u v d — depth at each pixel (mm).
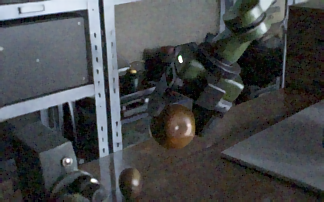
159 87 705
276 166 859
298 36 1266
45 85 1401
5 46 1296
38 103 1388
